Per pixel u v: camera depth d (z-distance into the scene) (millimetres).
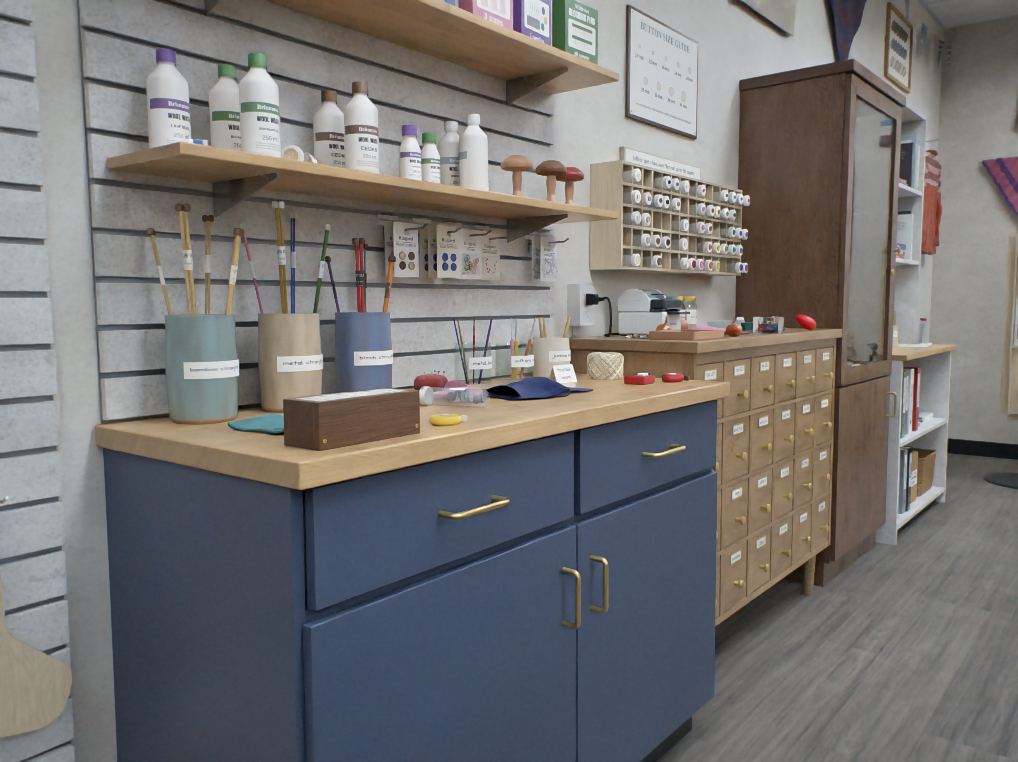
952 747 1952
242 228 1422
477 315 1963
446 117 1847
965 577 3141
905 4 4466
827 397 2850
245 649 1093
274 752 1068
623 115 2464
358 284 1523
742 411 2285
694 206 2644
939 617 2746
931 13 5210
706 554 1909
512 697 1352
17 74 1175
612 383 1900
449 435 1174
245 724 1106
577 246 2311
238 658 1105
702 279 2937
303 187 1462
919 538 3656
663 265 2535
